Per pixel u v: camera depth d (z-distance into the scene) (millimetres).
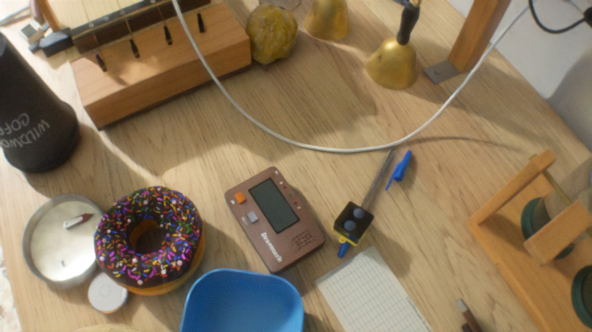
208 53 441
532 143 460
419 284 381
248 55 475
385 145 449
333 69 505
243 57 474
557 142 462
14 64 327
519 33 501
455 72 505
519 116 479
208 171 434
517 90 499
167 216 363
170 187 424
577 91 454
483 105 485
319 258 392
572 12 411
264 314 361
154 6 446
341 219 381
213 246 396
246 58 478
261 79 495
